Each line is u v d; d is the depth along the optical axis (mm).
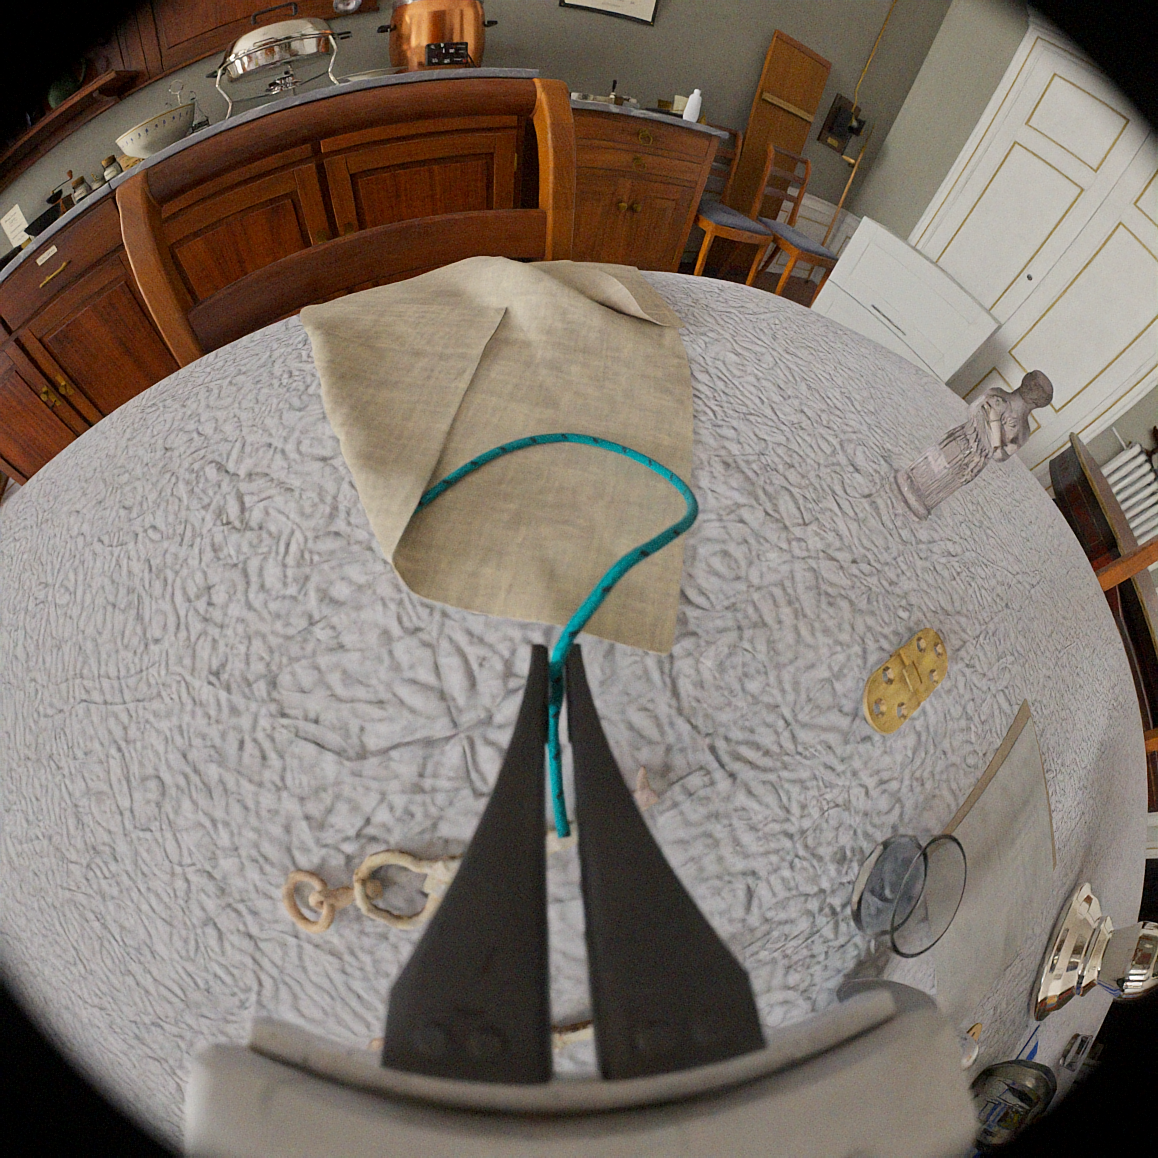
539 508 152
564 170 209
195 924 61
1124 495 709
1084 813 115
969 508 213
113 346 522
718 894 102
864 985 75
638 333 208
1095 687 171
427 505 146
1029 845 106
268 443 147
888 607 160
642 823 57
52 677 76
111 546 111
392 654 123
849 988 76
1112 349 580
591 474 162
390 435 152
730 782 120
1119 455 718
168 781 83
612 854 52
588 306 195
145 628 103
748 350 228
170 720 93
